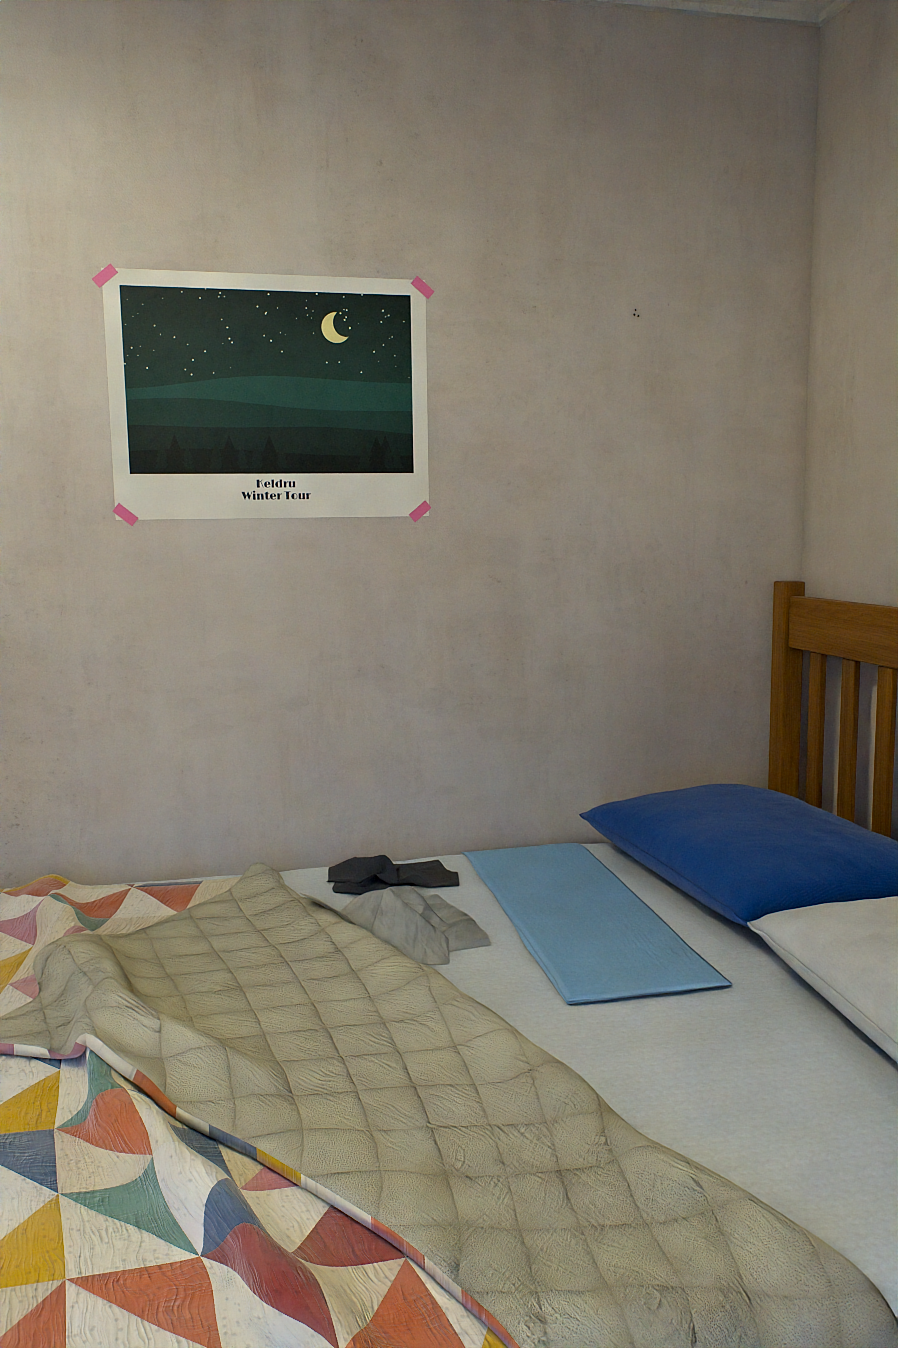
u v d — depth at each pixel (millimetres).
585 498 2247
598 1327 857
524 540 2228
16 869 2082
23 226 1940
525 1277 908
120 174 1965
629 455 2256
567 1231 975
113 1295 921
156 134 1970
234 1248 933
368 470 2135
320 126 2033
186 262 2010
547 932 1728
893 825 2104
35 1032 1357
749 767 2416
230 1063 1239
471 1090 1216
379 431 2130
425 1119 1160
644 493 2275
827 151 2222
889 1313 907
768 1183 1089
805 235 2282
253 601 2119
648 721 2345
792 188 2262
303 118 2024
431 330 2129
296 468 2103
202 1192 988
